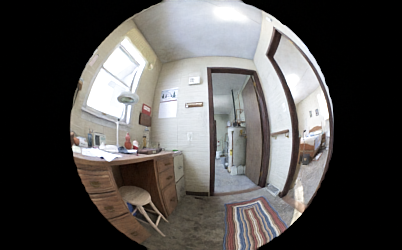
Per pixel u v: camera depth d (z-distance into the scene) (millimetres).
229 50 1397
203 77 1561
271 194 855
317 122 1070
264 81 1350
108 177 181
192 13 368
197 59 1640
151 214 584
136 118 1163
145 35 663
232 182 1801
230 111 5448
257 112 1581
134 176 662
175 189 931
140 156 529
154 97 1614
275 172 1050
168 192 754
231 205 925
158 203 608
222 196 1246
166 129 1507
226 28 776
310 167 587
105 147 373
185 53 1521
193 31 911
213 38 1103
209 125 1431
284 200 470
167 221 528
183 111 1514
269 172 1236
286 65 1119
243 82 2570
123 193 347
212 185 1311
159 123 1533
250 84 1714
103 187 102
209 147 1394
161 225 425
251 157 1848
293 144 706
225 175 2336
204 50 1458
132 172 669
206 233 389
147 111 1394
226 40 1118
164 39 996
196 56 1641
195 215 757
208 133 1433
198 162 1394
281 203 456
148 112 1423
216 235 335
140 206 340
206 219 670
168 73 1659
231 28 747
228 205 938
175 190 925
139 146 1207
